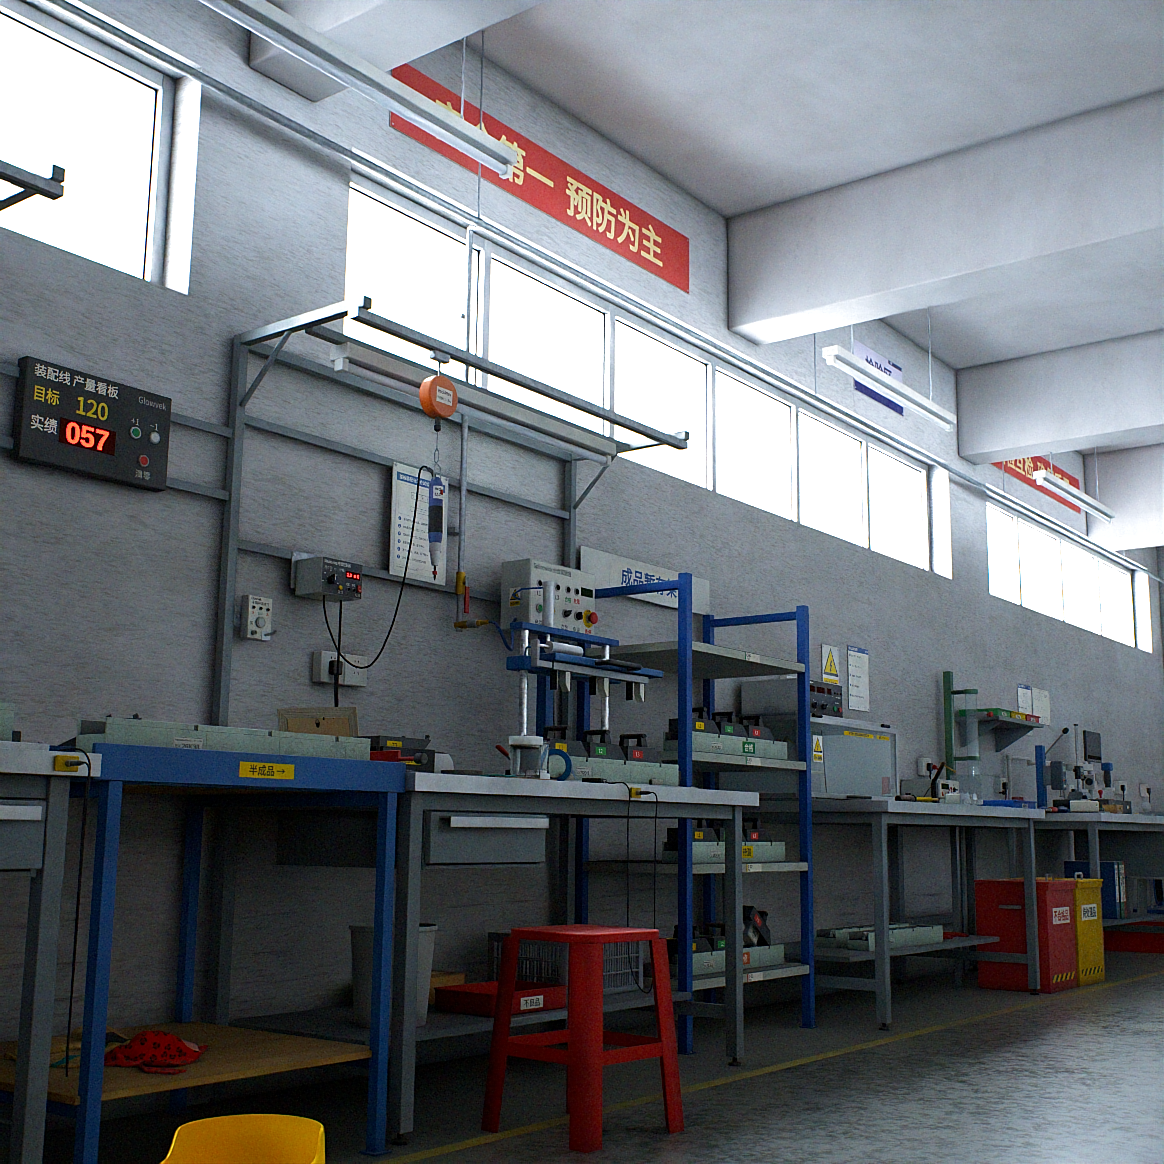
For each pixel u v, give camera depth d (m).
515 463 4.715
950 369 7.885
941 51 4.722
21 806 2.364
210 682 3.632
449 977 3.952
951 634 7.541
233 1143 1.733
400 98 3.720
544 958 4.050
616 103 5.082
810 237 5.748
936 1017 5.326
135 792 3.359
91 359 3.439
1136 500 9.403
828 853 6.209
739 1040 4.163
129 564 3.471
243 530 3.765
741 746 4.893
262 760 2.822
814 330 5.928
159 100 3.833
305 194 4.062
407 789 3.136
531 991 3.735
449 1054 4.201
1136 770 9.968
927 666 7.251
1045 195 5.159
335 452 4.061
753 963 4.875
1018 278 5.353
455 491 4.461
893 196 5.542
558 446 4.439
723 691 5.635
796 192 5.768
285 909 3.758
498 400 4.178
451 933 4.257
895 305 5.639
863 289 5.564
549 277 5.160
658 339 5.740
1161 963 7.775
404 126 4.424
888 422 7.149
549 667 3.961
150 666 3.491
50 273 3.371
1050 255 5.138
